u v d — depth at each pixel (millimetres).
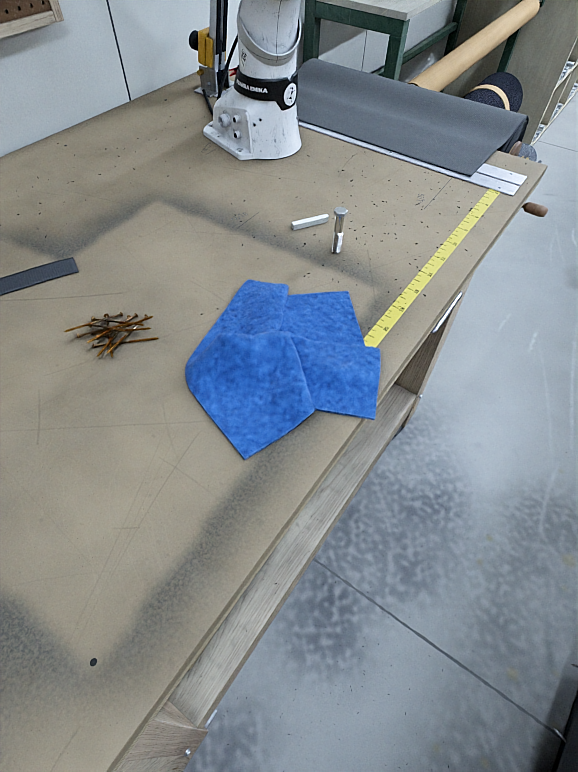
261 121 921
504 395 1733
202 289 718
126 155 969
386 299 712
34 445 544
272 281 733
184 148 993
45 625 430
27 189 881
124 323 650
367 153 995
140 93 1158
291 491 515
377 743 1098
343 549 1370
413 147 1003
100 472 525
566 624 1262
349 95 1193
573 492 1498
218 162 960
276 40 823
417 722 1123
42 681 404
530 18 2116
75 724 386
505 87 2283
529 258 2246
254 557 470
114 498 506
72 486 514
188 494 510
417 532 1406
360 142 1019
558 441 1615
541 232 2379
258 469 530
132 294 708
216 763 1070
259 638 1100
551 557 1370
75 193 876
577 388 1760
